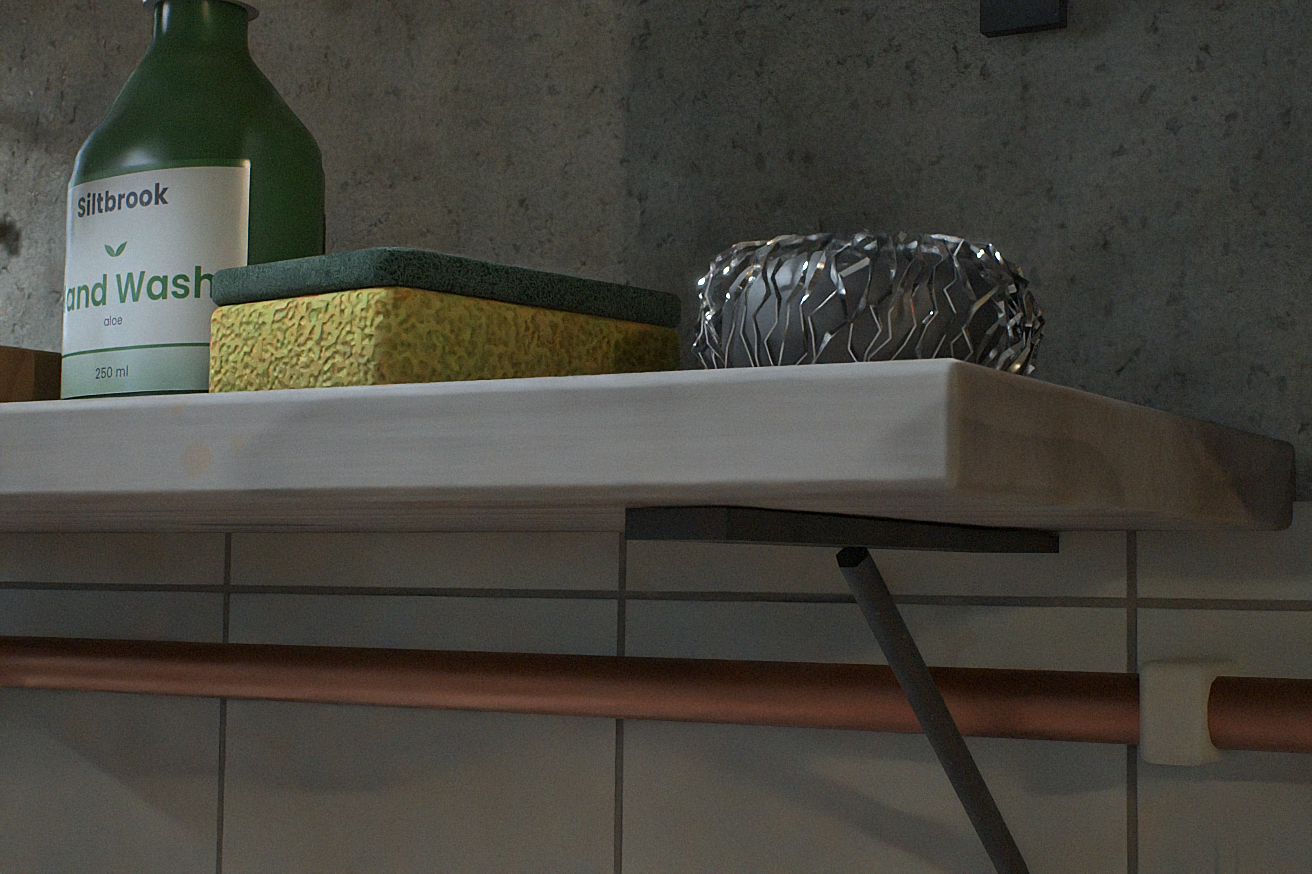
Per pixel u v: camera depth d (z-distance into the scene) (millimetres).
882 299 406
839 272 408
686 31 610
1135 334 536
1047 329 548
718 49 604
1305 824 498
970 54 564
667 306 491
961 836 542
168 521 550
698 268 603
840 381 343
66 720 707
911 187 570
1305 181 516
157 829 683
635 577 597
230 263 533
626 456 362
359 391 394
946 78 567
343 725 647
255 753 664
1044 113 552
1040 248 550
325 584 654
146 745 688
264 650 630
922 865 547
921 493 336
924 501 361
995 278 420
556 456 370
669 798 587
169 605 687
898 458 336
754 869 571
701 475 355
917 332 412
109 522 568
